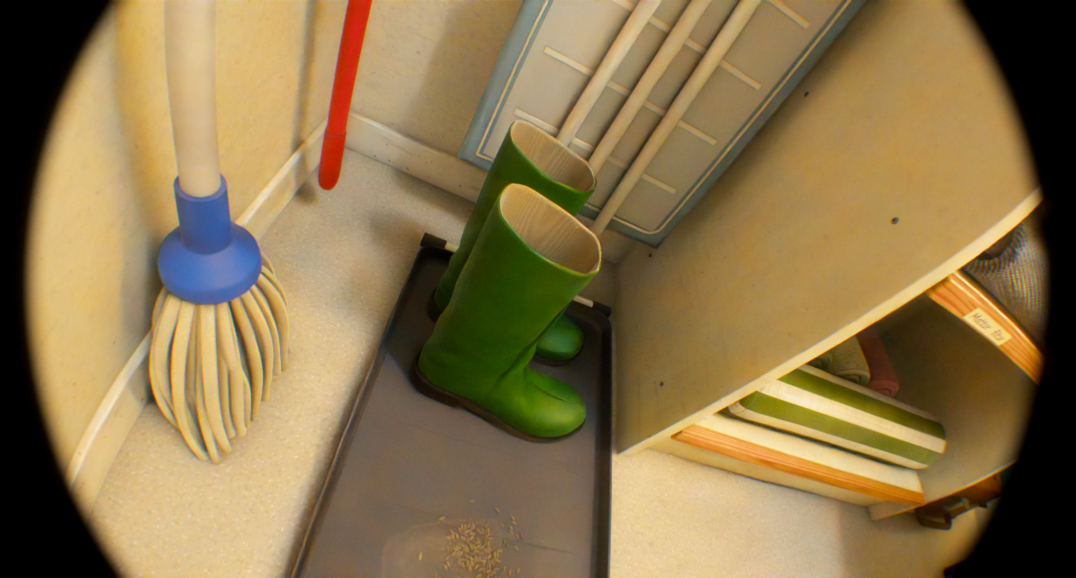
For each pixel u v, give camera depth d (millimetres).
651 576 544
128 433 390
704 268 610
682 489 646
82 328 288
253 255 307
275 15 397
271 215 590
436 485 499
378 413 518
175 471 393
